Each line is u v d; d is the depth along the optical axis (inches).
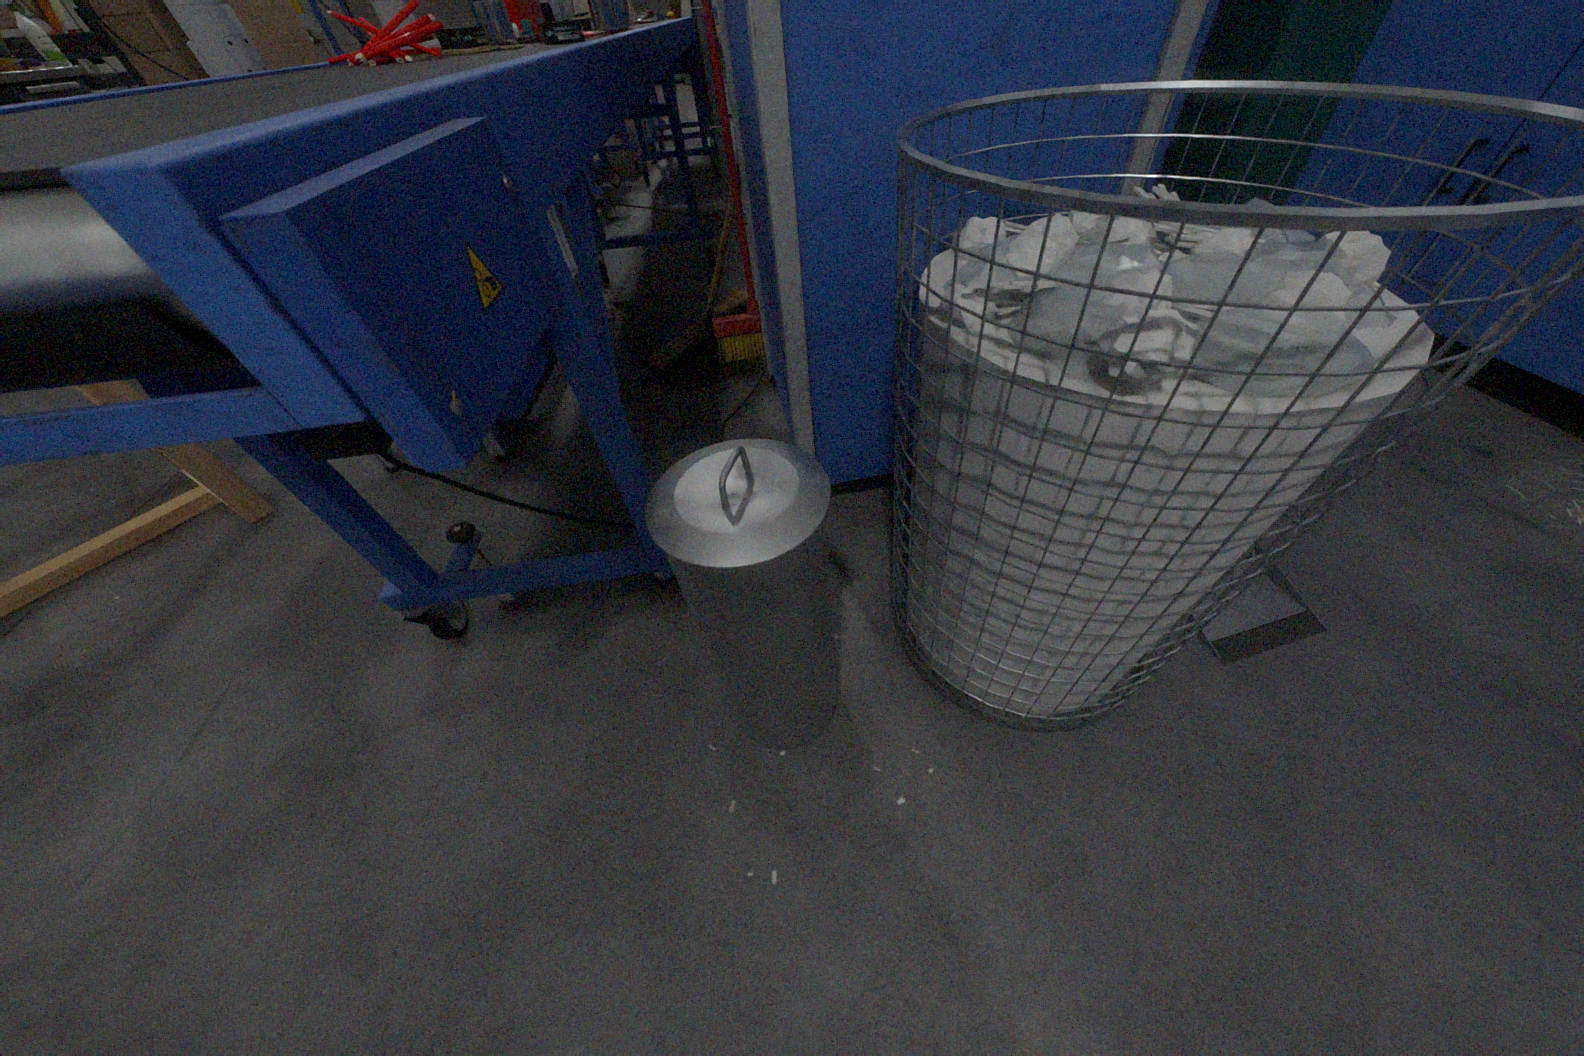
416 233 11.41
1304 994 24.82
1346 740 32.80
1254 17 27.05
